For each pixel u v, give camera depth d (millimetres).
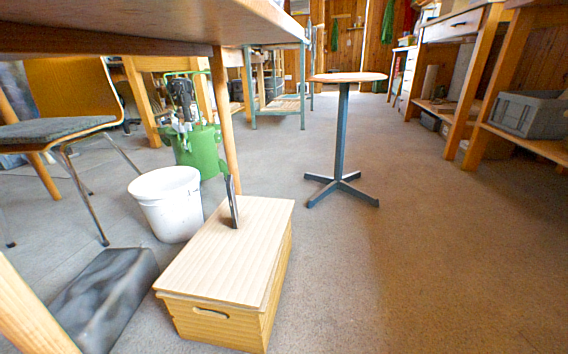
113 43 420
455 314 656
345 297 719
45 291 791
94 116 1056
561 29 1475
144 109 1979
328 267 825
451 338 601
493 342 589
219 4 258
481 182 1308
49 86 1084
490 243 891
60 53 341
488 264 804
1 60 969
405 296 712
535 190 1208
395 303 694
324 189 1204
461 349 578
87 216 1190
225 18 338
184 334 617
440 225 998
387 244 912
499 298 692
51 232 1084
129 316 678
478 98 2288
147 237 1019
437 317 651
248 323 528
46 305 743
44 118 1070
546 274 758
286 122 2814
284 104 2693
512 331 609
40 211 1255
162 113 3541
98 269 708
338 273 800
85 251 959
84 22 314
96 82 1068
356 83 6589
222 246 639
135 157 1953
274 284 643
